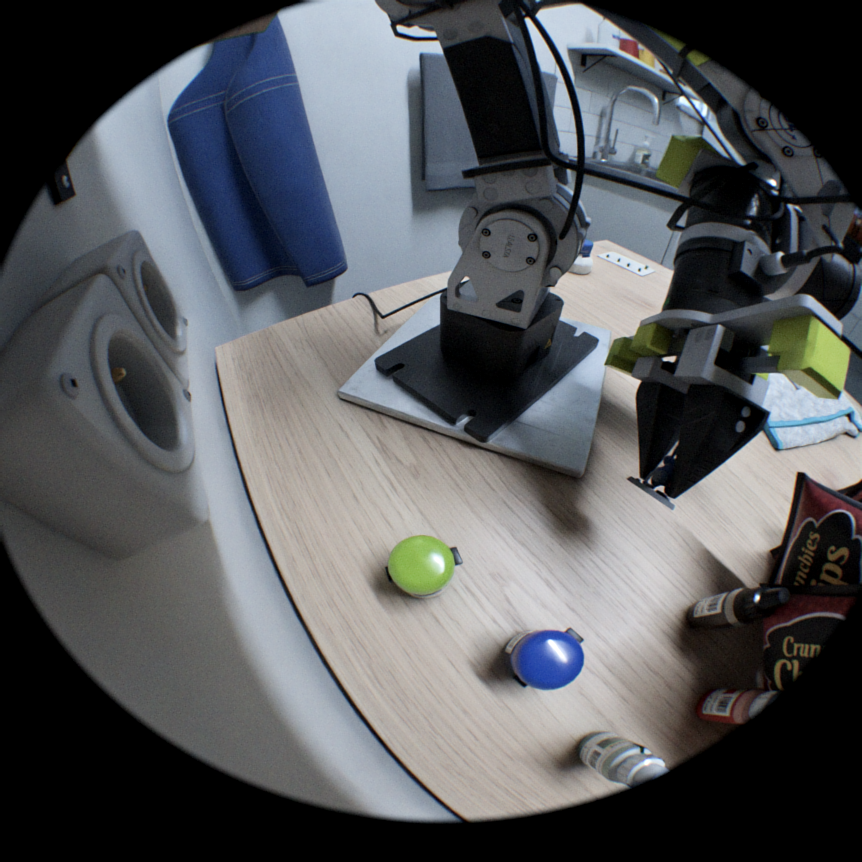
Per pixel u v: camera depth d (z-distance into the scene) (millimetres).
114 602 55
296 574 184
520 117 129
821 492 113
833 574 86
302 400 285
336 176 701
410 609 172
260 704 79
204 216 582
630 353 213
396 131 677
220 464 221
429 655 153
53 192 63
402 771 109
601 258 515
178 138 416
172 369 110
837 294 107
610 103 784
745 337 120
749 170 112
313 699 116
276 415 273
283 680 108
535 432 249
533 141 138
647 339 163
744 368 110
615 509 214
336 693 143
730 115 83
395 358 294
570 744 108
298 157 530
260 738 61
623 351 213
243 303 814
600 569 186
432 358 294
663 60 91
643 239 853
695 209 140
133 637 52
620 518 210
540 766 99
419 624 166
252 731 61
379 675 144
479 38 97
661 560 186
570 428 252
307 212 619
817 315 71
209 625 92
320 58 434
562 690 135
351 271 935
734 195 119
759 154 88
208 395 275
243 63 324
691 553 186
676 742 93
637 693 126
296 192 577
